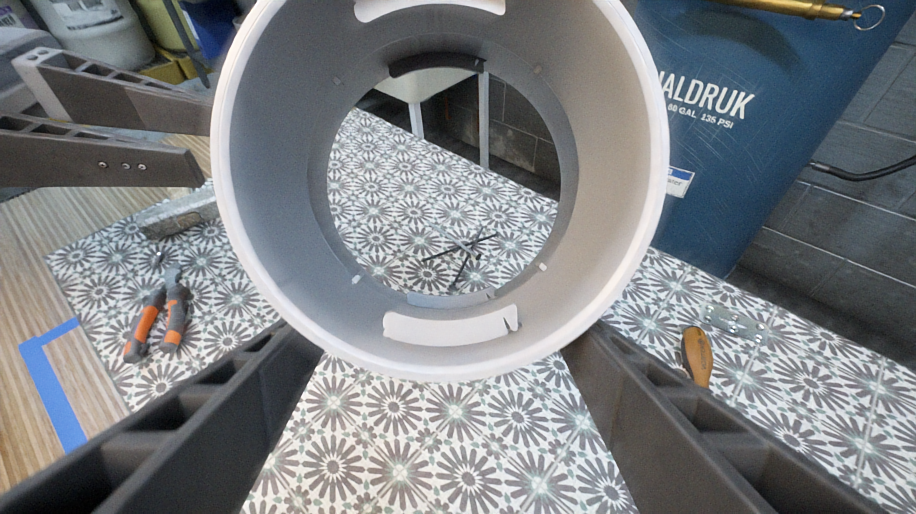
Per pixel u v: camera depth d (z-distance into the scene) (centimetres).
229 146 10.5
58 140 16.0
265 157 12.6
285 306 11.1
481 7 11.7
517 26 13.7
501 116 199.7
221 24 259.7
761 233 148.0
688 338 51.3
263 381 9.2
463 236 69.1
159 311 60.1
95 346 56.3
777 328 55.0
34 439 47.9
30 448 47.2
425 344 13.2
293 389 11.0
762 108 82.7
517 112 191.8
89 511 6.3
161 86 19.4
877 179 117.8
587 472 43.6
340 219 73.0
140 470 5.9
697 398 8.2
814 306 146.2
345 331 12.1
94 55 260.6
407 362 11.6
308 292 12.5
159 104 19.4
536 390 50.0
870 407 47.4
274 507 42.2
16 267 67.4
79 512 6.2
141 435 6.7
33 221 75.4
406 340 13.2
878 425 46.0
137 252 68.8
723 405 7.8
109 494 6.7
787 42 73.9
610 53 11.1
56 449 47.0
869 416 46.7
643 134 11.1
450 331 13.2
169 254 68.2
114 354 55.3
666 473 7.5
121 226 73.5
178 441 6.5
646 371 9.8
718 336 54.4
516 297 16.2
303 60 12.7
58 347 56.5
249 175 11.6
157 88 19.1
